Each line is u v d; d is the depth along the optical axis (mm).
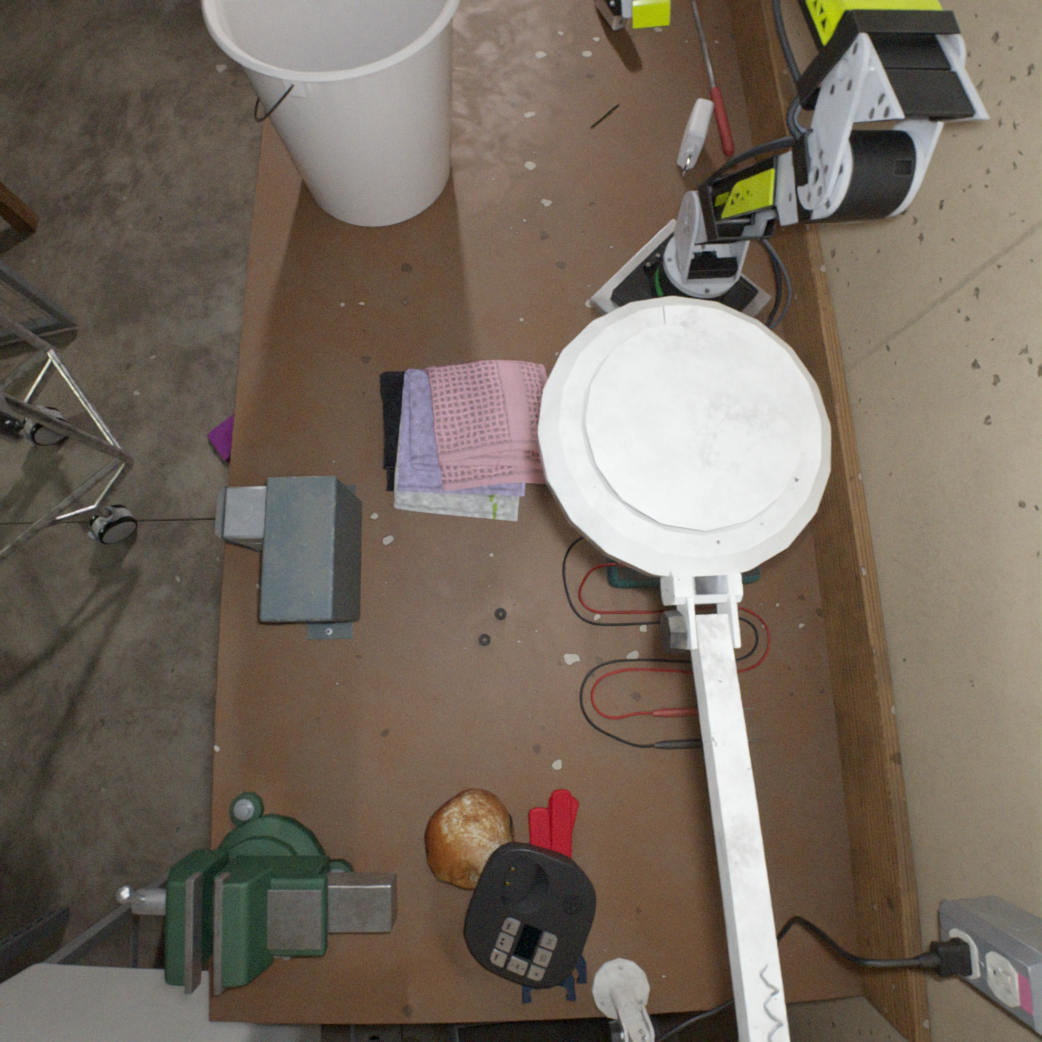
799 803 654
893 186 376
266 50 676
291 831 622
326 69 765
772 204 460
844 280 672
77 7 2014
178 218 1819
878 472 623
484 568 704
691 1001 607
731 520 337
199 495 1629
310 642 682
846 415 659
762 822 649
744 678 683
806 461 352
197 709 1506
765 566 711
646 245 785
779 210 454
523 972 548
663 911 627
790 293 657
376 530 711
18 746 1472
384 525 713
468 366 705
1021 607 445
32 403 1499
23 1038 712
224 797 642
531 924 552
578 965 593
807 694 680
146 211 1823
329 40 734
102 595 1563
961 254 495
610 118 848
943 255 517
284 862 576
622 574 665
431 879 630
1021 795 442
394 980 606
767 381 354
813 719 674
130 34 1985
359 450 732
